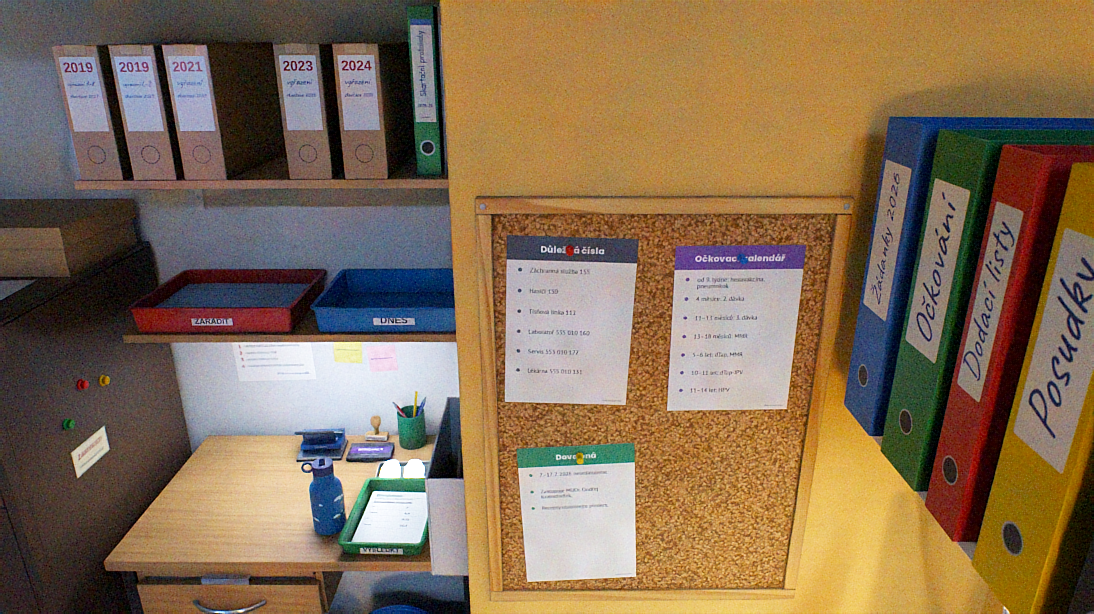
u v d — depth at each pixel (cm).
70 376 148.7
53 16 163.1
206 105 137.1
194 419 200.2
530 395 88.6
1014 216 51.3
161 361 184.5
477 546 98.0
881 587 101.1
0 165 174.9
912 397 65.9
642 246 82.1
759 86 77.1
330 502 156.1
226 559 151.3
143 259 176.3
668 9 74.3
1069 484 45.8
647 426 90.3
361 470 182.5
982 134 61.2
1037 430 48.9
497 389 88.3
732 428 90.6
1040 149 52.6
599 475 92.7
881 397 73.3
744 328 85.7
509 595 99.0
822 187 81.0
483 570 99.4
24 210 162.5
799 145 79.3
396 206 179.5
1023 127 63.9
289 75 135.7
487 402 88.4
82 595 151.9
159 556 152.0
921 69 76.6
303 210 179.6
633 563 97.7
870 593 101.5
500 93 77.1
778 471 92.9
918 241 67.5
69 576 147.8
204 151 140.2
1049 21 74.9
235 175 145.8
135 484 172.3
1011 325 52.4
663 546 96.9
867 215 82.2
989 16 74.7
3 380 130.0
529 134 78.7
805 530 97.5
